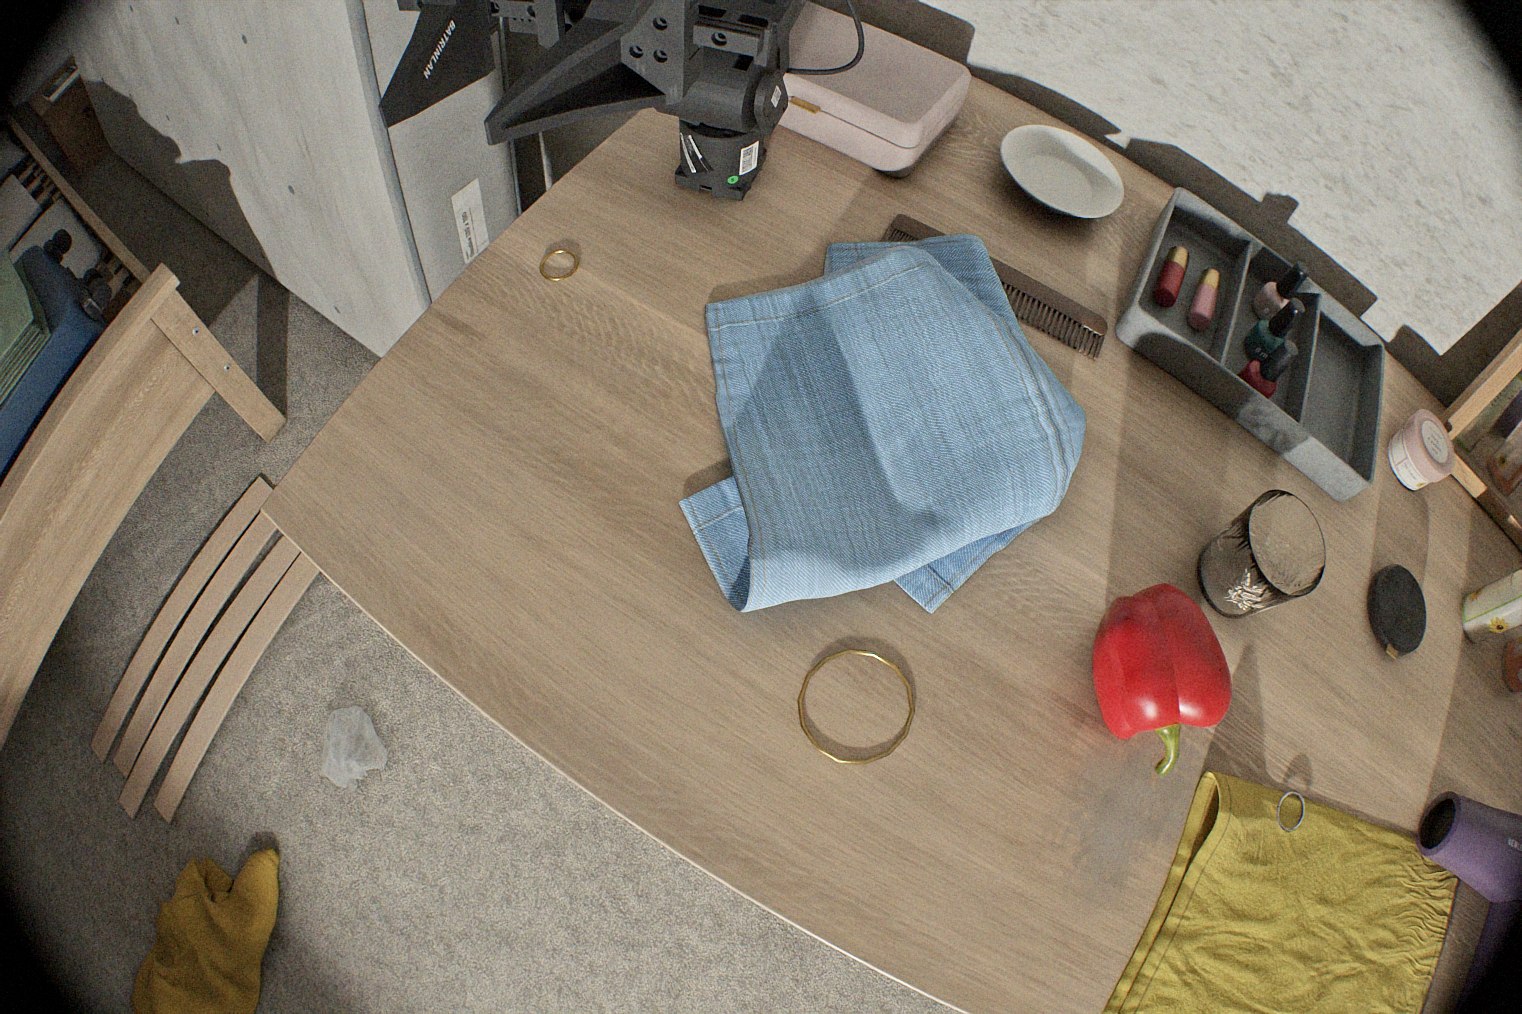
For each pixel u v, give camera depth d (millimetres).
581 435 466
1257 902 368
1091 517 464
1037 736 411
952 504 430
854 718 412
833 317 495
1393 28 333
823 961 1000
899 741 406
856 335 484
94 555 934
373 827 1027
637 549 441
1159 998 346
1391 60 356
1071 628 436
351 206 906
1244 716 418
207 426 1265
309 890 972
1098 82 570
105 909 879
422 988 934
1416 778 399
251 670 1083
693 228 532
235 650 1089
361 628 1146
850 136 546
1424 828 378
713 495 453
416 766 1072
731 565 438
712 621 428
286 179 971
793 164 562
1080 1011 348
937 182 565
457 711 1110
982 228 549
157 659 1084
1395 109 386
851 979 990
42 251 827
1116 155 601
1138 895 375
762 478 442
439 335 489
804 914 370
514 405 471
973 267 502
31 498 756
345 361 1331
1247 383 487
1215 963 353
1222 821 376
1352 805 393
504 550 436
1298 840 383
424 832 1034
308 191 945
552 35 256
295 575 1153
